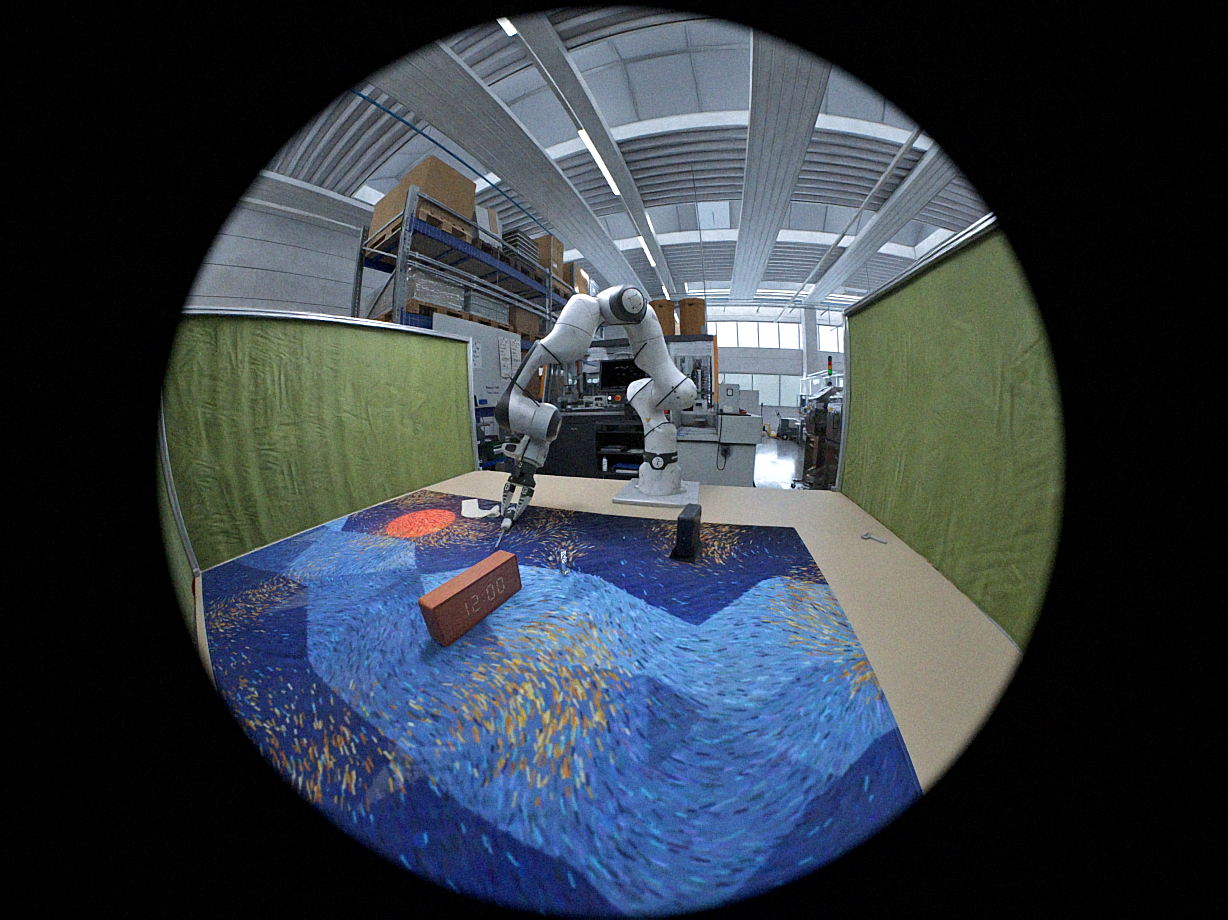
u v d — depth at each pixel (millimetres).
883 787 99
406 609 395
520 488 1130
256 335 429
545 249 4399
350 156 2148
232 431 402
